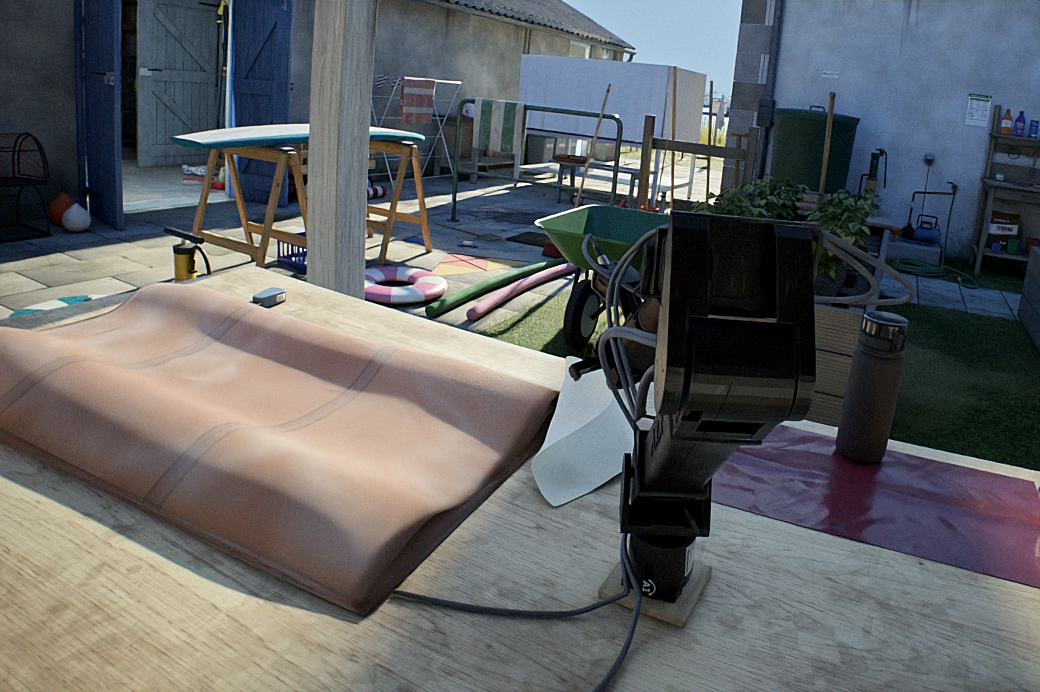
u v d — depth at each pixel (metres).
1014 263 6.119
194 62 6.931
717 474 0.815
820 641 0.545
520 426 0.832
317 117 1.728
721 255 0.406
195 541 0.567
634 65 7.329
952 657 0.531
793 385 0.362
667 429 0.444
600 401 0.817
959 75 6.117
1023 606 0.599
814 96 6.654
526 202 7.073
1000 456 2.446
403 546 0.569
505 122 5.396
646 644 0.527
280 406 0.817
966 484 0.828
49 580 0.496
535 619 0.542
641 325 0.689
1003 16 5.904
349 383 0.892
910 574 0.643
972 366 3.437
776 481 0.809
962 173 6.212
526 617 0.543
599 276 0.757
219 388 0.835
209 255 3.890
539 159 10.030
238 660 0.452
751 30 6.803
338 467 0.642
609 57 12.426
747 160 4.534
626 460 0.591
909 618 0.578
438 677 0.467
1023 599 0.609
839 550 0.678
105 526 0.565
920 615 0.583
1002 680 0.508
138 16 6.231
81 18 4.213
